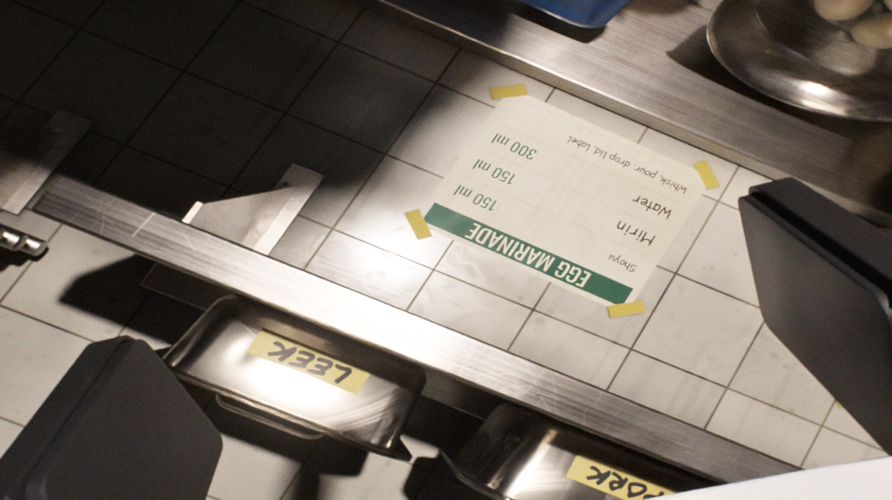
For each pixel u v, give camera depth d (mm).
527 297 703
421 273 694
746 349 722
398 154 709
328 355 453
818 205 94
